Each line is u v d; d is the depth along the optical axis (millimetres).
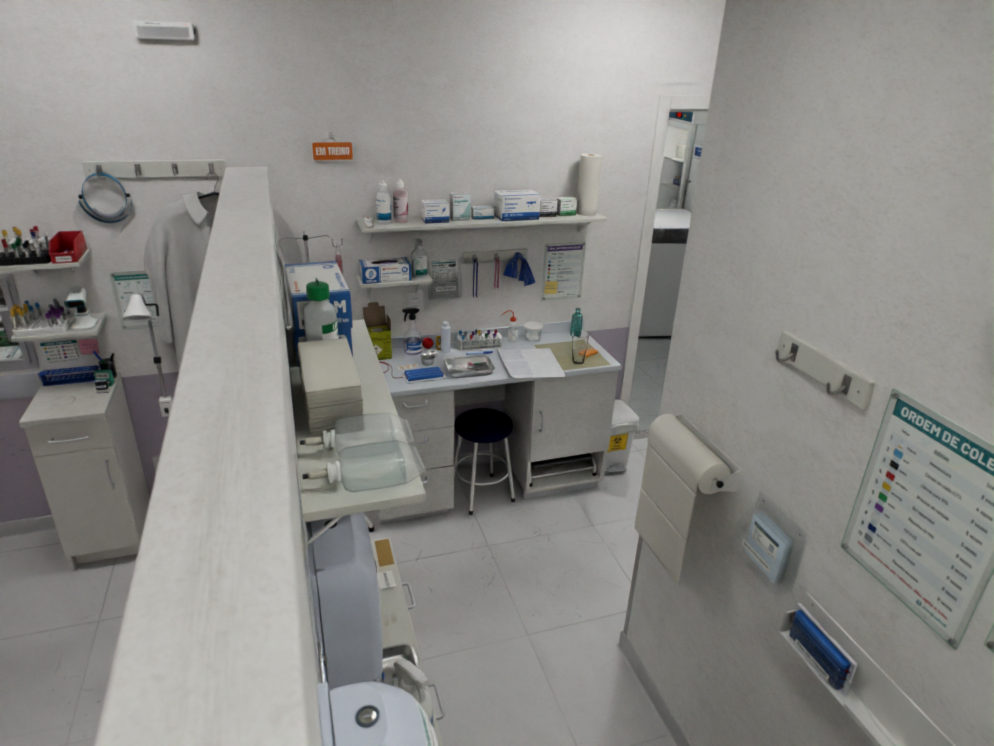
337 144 3099
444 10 3010
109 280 3060
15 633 2893
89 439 2962
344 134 3103
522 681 2772
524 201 3330
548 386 3483
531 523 3671
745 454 1976
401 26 2984
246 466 538
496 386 3922
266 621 399
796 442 1766
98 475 3045
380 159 3200
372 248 3373
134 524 3218
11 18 2559
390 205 3180
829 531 1686
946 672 1409
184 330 3146
